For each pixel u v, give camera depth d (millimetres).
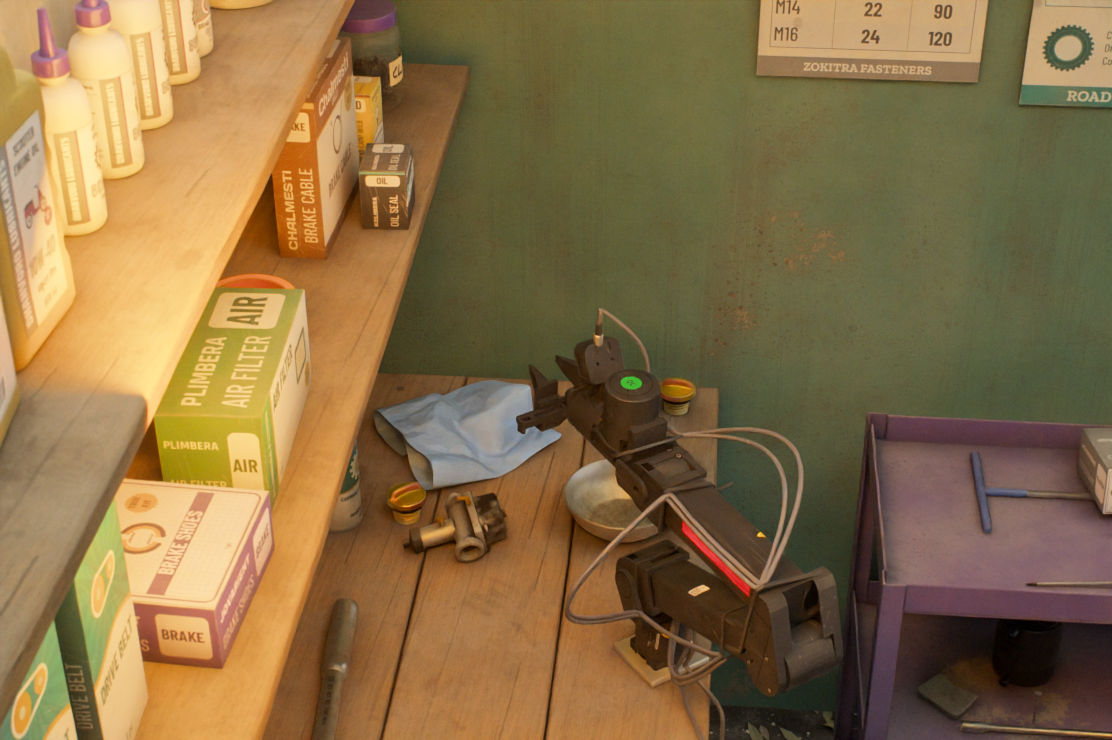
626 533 1966
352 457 2336
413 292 2795
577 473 2409
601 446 2094
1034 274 2686
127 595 1322
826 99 2567
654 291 2757
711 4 2506
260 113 1454
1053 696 2746
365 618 2242
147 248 1271
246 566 1457
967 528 2575
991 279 2697
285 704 2116
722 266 2724
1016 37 2494
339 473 1631
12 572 977
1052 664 2751
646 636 2137
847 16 2489
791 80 2556
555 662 2197
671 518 2005
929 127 2576
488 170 2672
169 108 1432
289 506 1587
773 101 2575
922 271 2700
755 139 2609
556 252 2736
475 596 2276
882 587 2405
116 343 1168
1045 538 2556
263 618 1464
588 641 2206
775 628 1861
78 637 1224
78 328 1183
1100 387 2780
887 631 2444
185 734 1355
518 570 2318
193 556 1434
